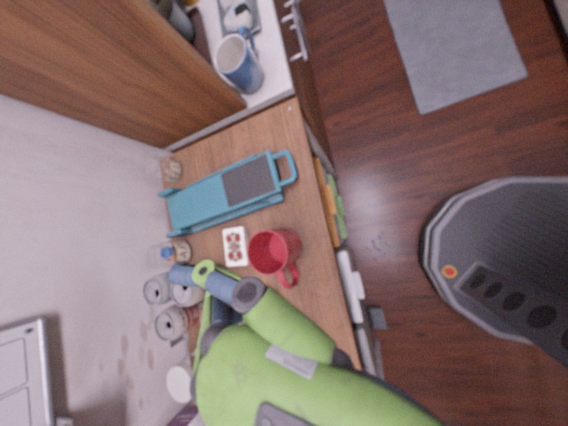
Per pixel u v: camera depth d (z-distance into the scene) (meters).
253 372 0.082
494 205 0.805
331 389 0.072
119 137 0.536
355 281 0.808
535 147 0.957
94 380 0.386
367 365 0.776
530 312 0.510
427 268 0.950
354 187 1.244
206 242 0.543
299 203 0.452
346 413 0.066
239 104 0.507
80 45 0.306
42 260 0.361
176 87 0.417
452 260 0.849
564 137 0.923
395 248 1.157
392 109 1.178
